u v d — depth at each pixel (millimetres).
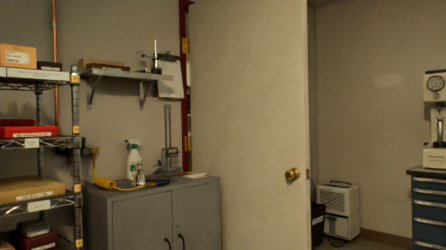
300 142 1777
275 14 1882
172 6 2410
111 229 1595
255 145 2016
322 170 3783
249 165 2056
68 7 1899
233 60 2140
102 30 2039
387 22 3250
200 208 1989
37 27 1785
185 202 1910
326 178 3749
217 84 2259
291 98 1814
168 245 1825
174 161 2410
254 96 2013
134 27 2193
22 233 1207
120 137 2116
